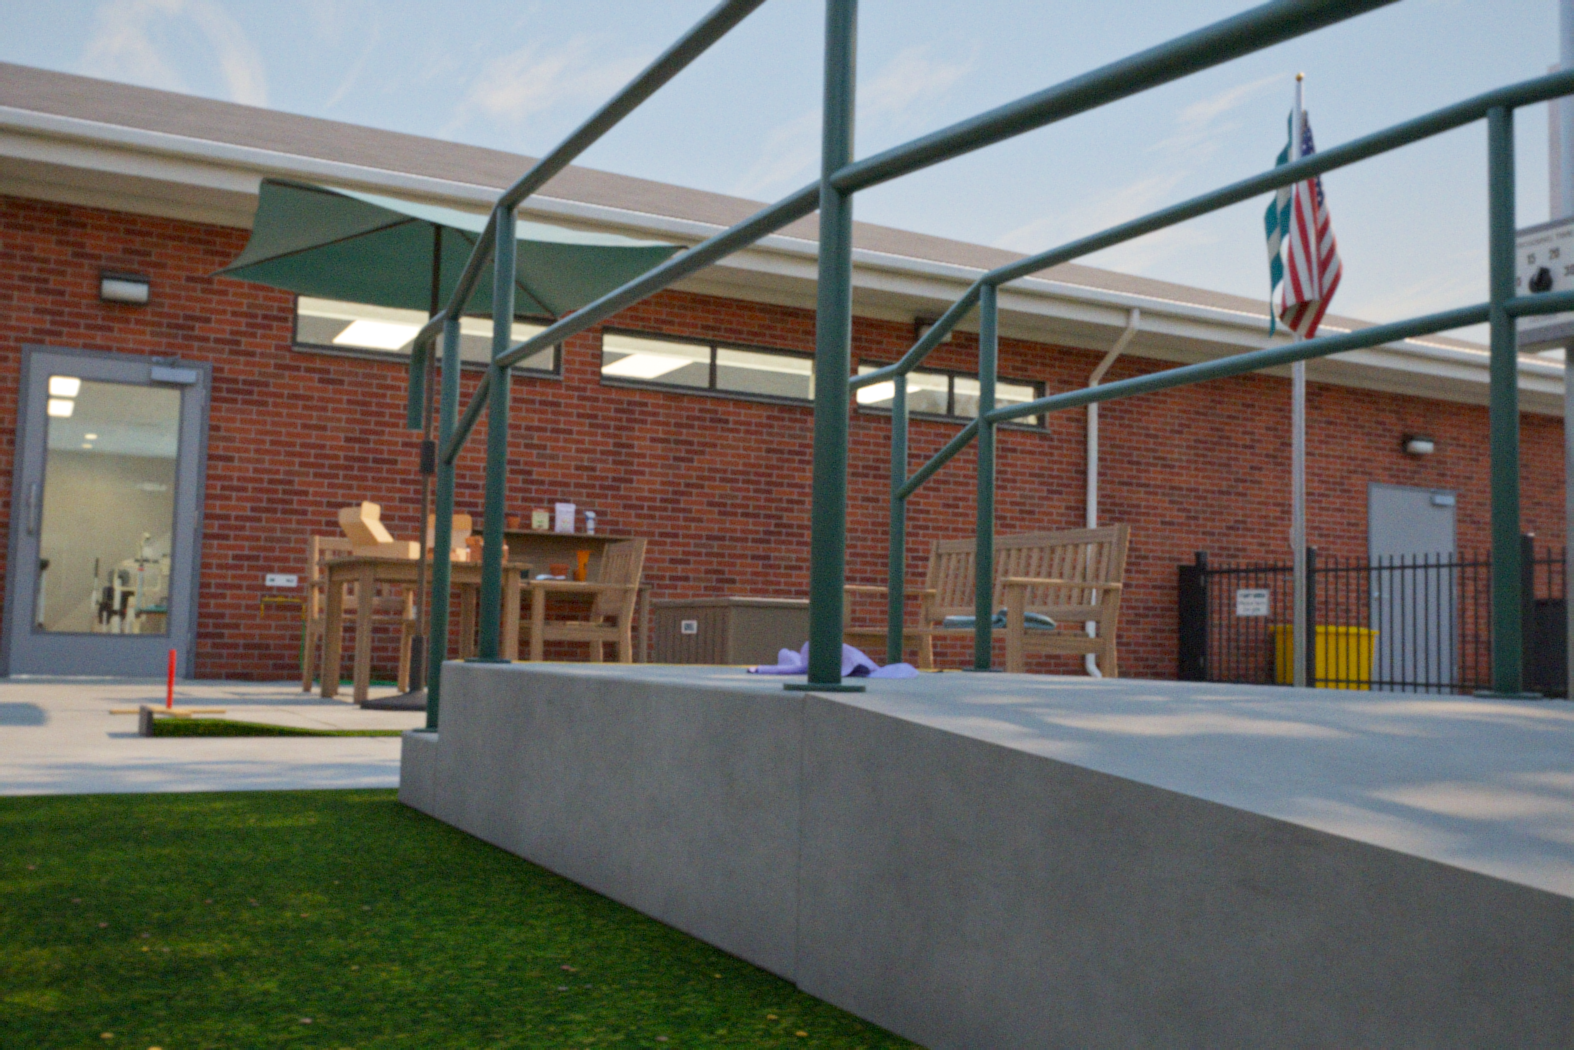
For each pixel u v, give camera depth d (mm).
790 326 12500
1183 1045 1038
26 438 9832
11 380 9821
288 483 10581
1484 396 16395
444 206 10633
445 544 3112
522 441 11382
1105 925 1118
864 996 1419
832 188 1657
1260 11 1084
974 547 7398
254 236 6625
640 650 11067
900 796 1384
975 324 13359
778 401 12366
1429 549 15839
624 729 2010
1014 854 1224
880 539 12775
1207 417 14544
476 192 10623
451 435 3132
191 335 10346
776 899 1590
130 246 10201
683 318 12057
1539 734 1622
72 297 10018
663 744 1888
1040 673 13454
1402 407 15796
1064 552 13658
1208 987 1020
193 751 4263
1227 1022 1003
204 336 10384
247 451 10468
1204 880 1030
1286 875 965
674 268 2049
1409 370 15067
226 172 9970
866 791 1439
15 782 3300
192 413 10309
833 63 1669
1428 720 1698
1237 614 13529
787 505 12386
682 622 9192
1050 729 1378
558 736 2247
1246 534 14684
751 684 1810
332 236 7089
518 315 11484
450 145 20202
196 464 10301
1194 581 14066
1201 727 1476
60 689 8114
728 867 1699
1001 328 13486
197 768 3748
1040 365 13660
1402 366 15012
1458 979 847
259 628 10434
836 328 1644
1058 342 13770
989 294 3333
